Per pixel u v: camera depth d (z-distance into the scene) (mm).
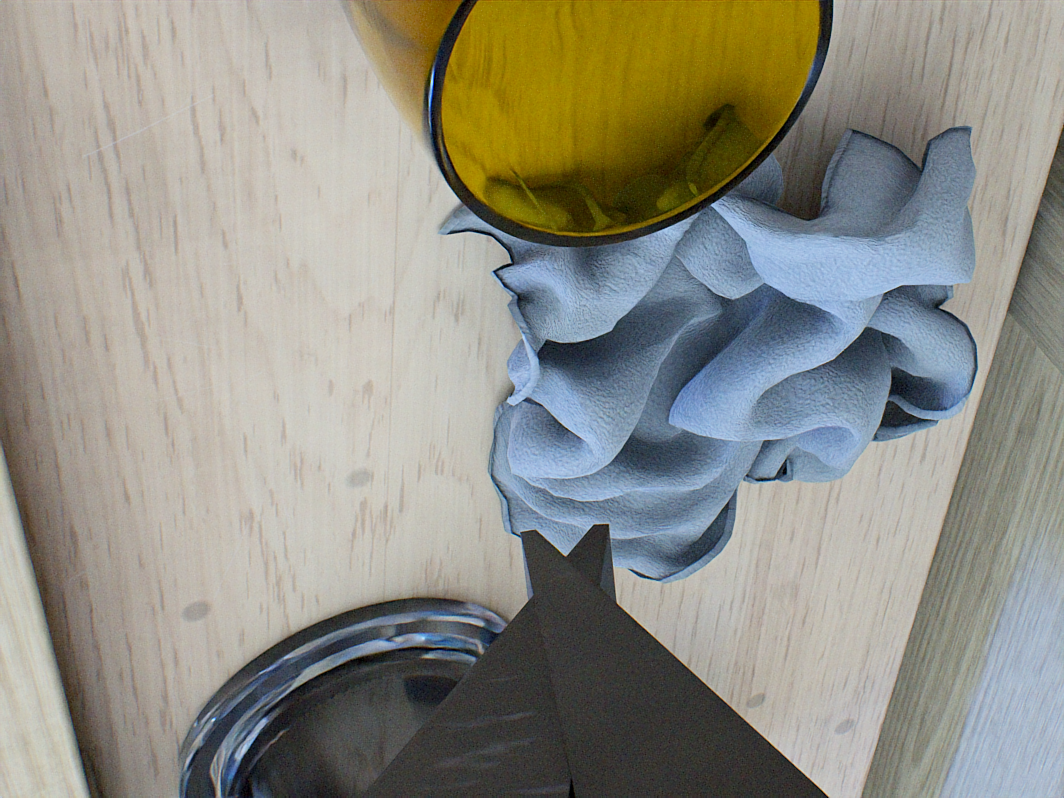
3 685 400
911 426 516
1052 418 632
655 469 484
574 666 147
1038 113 500
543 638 152
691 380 477
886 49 459
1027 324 551
